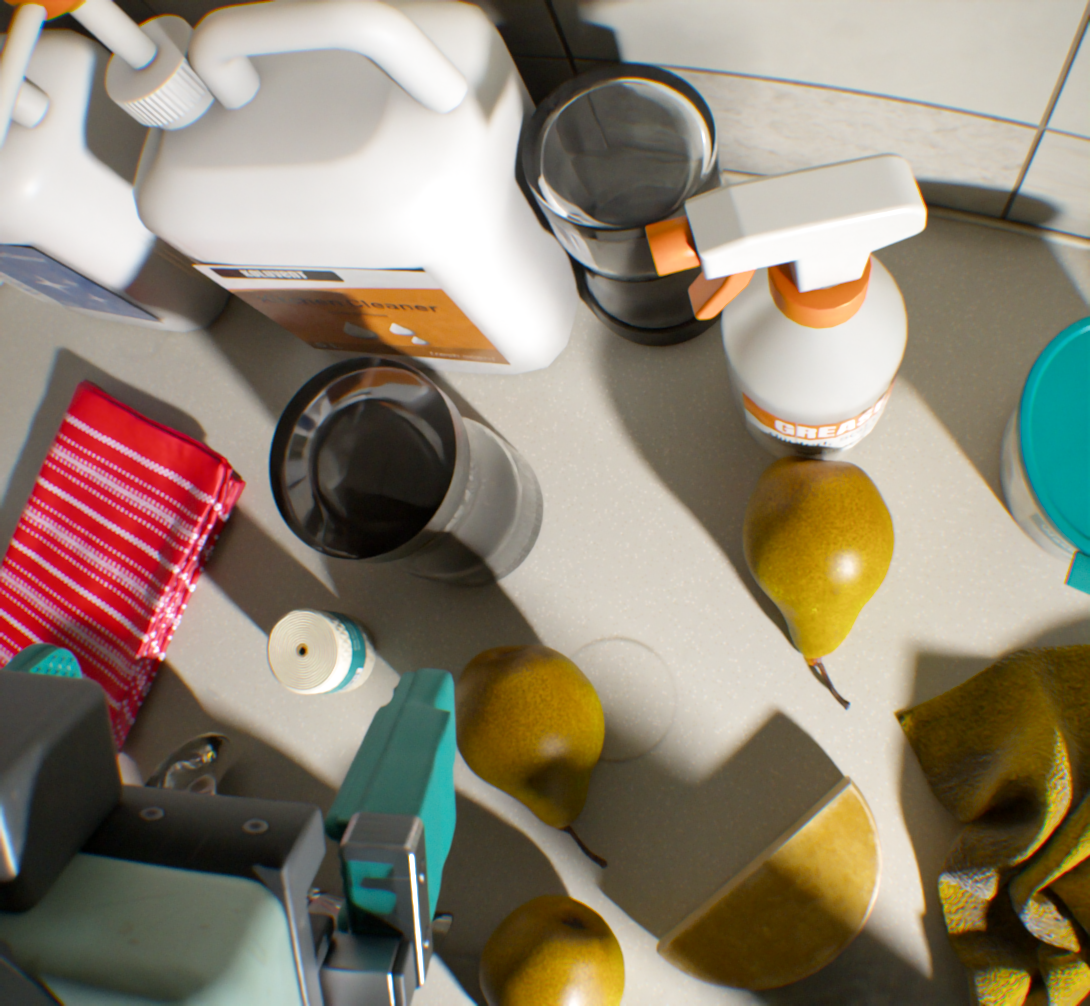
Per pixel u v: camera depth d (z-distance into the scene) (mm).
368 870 148
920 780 482
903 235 311
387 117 362
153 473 613
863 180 296
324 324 517
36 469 659
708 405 545
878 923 473
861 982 469
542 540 556
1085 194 457
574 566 549
